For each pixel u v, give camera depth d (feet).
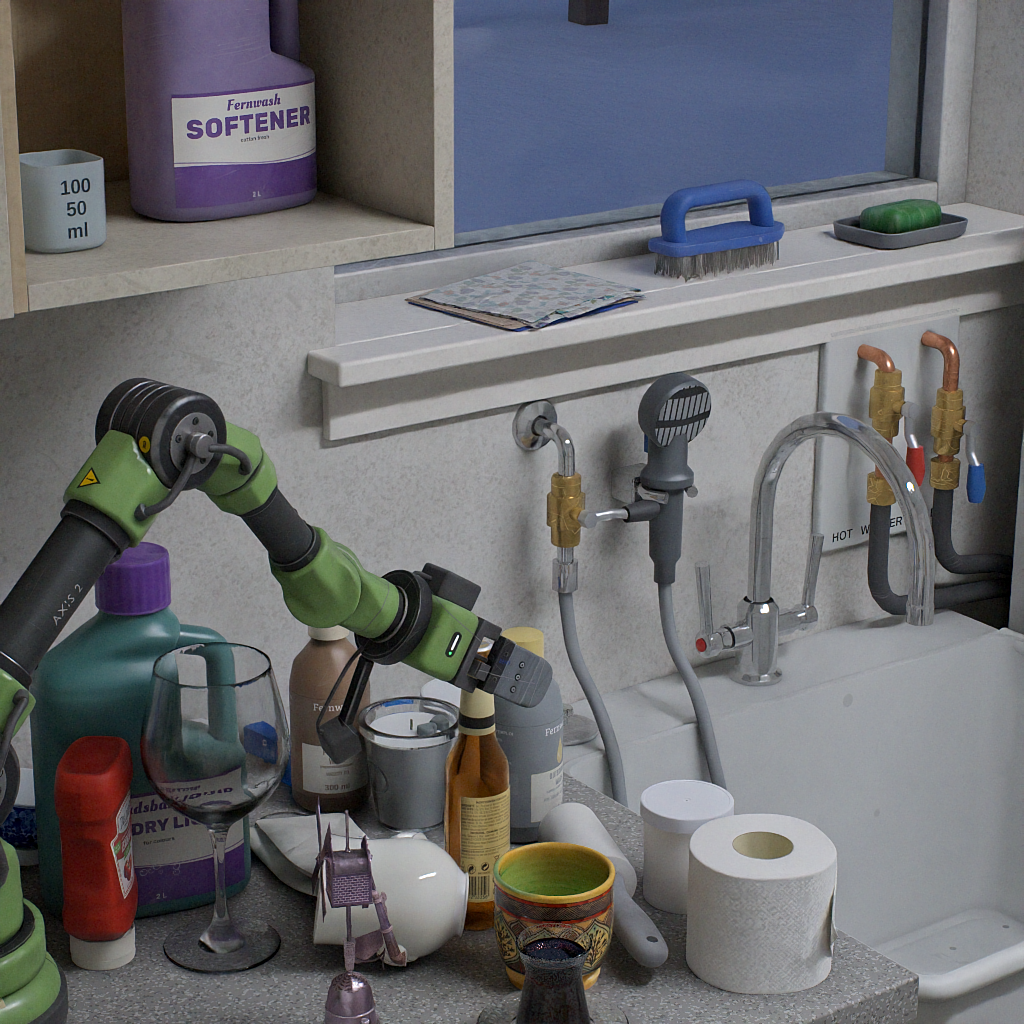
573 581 7.516
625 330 7.406
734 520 8.138
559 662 7.846
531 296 7.403
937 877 8.561
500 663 5.865
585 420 7.644
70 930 5.976
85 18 6.238
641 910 6.135
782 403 8.126
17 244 5.277
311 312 6.943
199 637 6.254
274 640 7.166
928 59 8.801
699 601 7.875
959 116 8.845
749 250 7.968
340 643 6.796
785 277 7.838
